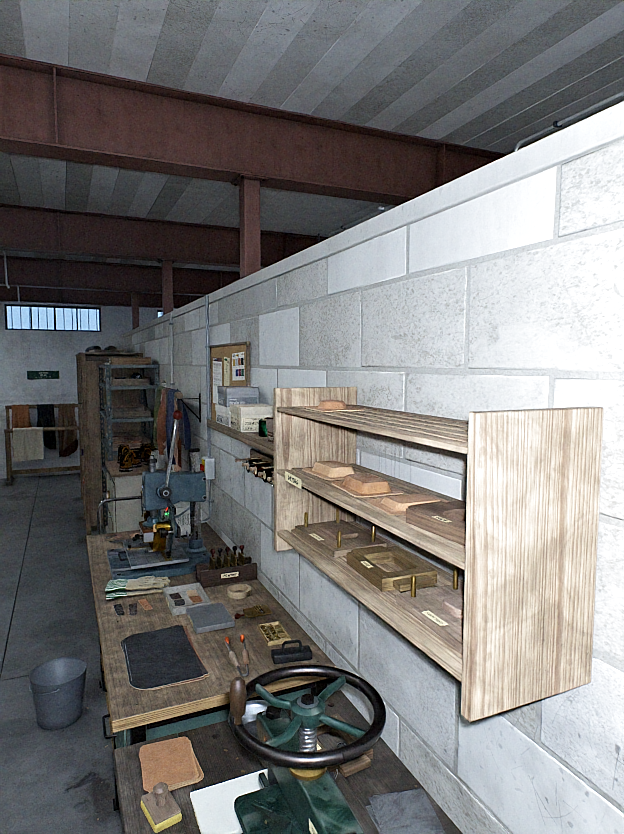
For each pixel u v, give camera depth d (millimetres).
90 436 5692
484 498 784
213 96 2476
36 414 8884
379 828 1222
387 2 1833
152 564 2464
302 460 1544
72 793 2363
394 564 1295
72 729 2775
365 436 1568
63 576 4759
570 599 871
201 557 2655
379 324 1479
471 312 1147
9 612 4072
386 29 1982
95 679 3214
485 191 1085
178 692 1627
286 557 2171
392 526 987
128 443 4857
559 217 938
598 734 902
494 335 1088
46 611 4090
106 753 2606
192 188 3792
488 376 1107
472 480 783
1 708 2943
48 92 2275
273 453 1661
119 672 1732
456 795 1244
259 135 2644
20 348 8719
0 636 3716
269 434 1810
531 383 1006
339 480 1372
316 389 1544
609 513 869
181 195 3958
